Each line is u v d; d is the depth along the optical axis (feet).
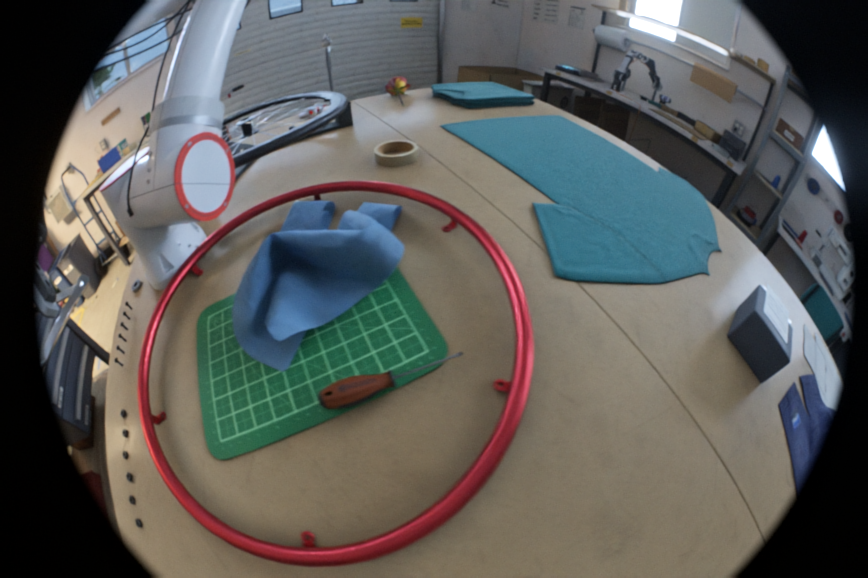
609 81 6.716
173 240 1.031
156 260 0.971
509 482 0.690
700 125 4.154
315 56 6.047
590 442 0.755
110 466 0.415
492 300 1.114
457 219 1.306
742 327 0.884
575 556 0.513
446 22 7.101
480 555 0.544
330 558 0.448
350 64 6.804
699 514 0.496
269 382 0.840
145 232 0.857
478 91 2.988
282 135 1.494
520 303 0.984
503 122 2.471
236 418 0.737
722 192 3.680
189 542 0.391
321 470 0.685
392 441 0.765
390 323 1.023
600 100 6.819
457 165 1.822
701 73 3.631
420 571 0.508
